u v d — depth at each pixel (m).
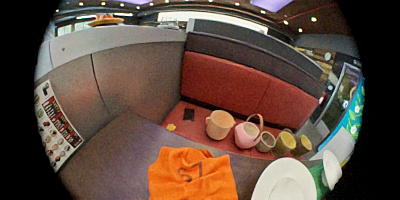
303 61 0.481
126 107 0.342
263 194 0.102
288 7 1.353
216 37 0.587
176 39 0.540
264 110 0.664
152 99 0.525
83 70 0.133
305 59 0.465
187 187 0.148
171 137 0.275
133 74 0.340
